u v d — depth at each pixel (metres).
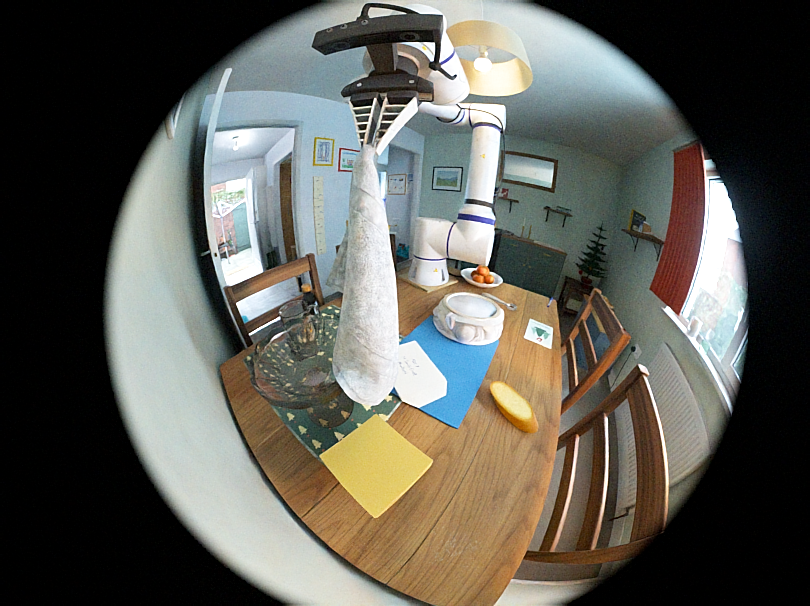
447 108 0.420
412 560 0.121
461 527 0.174
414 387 0.416
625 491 0.341
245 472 0.149
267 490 0.165
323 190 1.706
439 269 0.869
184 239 0.336
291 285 2.516
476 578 0.085
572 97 0.627
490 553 0.125
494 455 0.289
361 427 0.255
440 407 0.381
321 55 0.393
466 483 0.244
